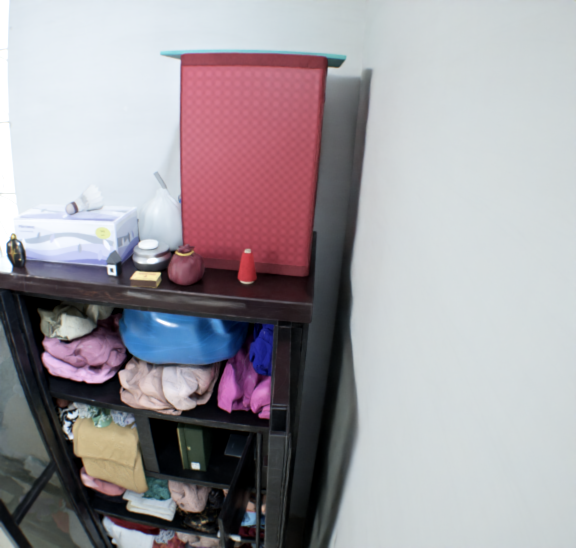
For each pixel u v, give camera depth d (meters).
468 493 0.182
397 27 0.479
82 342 0.993
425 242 0.328
